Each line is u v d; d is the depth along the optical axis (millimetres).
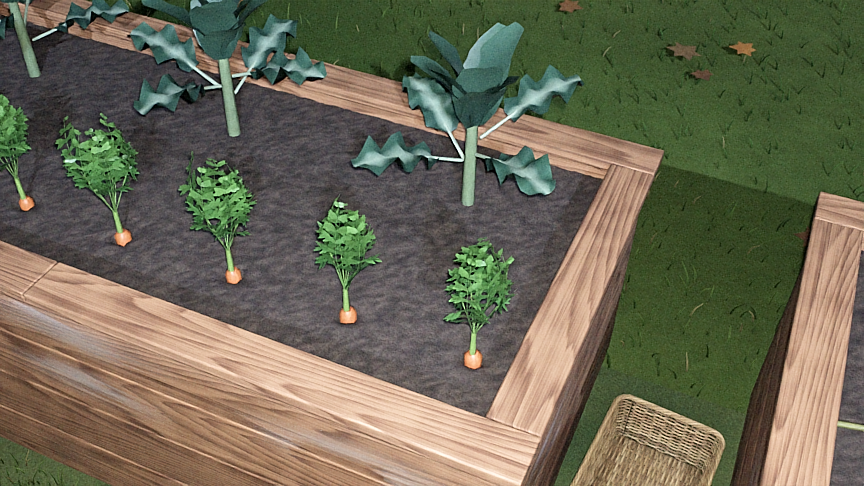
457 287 1361
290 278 1683
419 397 1394
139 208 1820
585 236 1678
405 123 2053
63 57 2237
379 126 2051
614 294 1996
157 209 1822
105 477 1935
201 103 2105
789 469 1311
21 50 2258
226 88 1927
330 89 2036
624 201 1756
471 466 1306
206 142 1991
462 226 1804
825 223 1720
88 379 1681
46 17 2275
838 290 1587
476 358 1537
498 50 1663
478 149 1994
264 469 1615
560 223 1814
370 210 1833
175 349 1454
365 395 1394
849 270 1625
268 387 1403
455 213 1831
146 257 1716
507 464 1307
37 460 1995
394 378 1516
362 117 2074
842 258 1648
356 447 1441
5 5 2310
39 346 1680
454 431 1348
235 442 1597
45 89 2134
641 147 1888
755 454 1674
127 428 1742
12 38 2302
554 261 1733
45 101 2097
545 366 1445
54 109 2071
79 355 1636
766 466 1315
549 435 1617
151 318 1503
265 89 2153
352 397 1391
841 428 1458
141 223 1789
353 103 2080
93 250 1727
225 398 1515
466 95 1601
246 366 1432
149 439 1732
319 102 2121
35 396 1825
